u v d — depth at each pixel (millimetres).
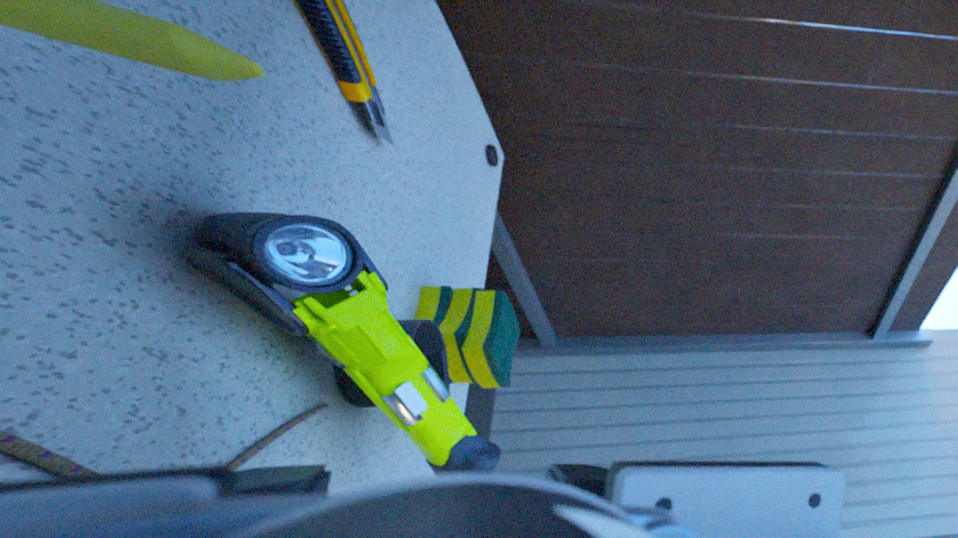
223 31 443
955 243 1688
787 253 1627
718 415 1904
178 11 423
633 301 1742
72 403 347
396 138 601
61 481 73
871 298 1893
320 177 489
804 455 1895
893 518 1855
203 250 383
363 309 428
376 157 564
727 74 1120
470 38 1007
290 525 52
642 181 1331
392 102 601
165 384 375
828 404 1993
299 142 475
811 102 1199
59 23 303
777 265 1670
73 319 349
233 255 388
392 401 462
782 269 1690
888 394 2053
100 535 56
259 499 62
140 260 371
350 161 526
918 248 1635
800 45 1087
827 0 1020
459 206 743
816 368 2048
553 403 1826
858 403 2016
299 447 452
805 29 1061
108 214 365
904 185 1448
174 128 399
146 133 387
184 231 391
